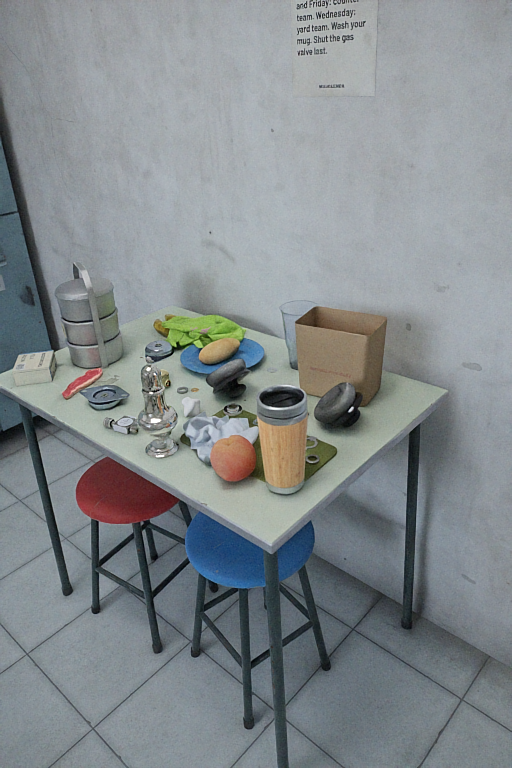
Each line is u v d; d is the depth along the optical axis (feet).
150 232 6.042
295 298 5.036
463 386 4.258
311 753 4.470
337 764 4.391
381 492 5.237
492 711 4.681
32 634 5.554
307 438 3.776
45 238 7.570
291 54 4.163
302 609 4.935
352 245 4.436
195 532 4.479
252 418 4.031
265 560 3.317
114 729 4.713
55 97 6.251
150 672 5.140
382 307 4.469
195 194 5.375
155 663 5.215
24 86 6.564
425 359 4.388
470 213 3.740
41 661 5.294
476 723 4.604
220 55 4.583
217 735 4.627
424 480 4.847
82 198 6.643
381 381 4.422
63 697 4.977
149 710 4.837
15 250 7.523
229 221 5.215
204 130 4.998
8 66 6.625
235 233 5.222
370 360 3.931
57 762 4.510
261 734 4.616
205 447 3.697
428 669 5.028
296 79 4.207
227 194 5.105
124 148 5.805
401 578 5.495
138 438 3.913
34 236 7.748
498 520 4.503
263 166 4.719
